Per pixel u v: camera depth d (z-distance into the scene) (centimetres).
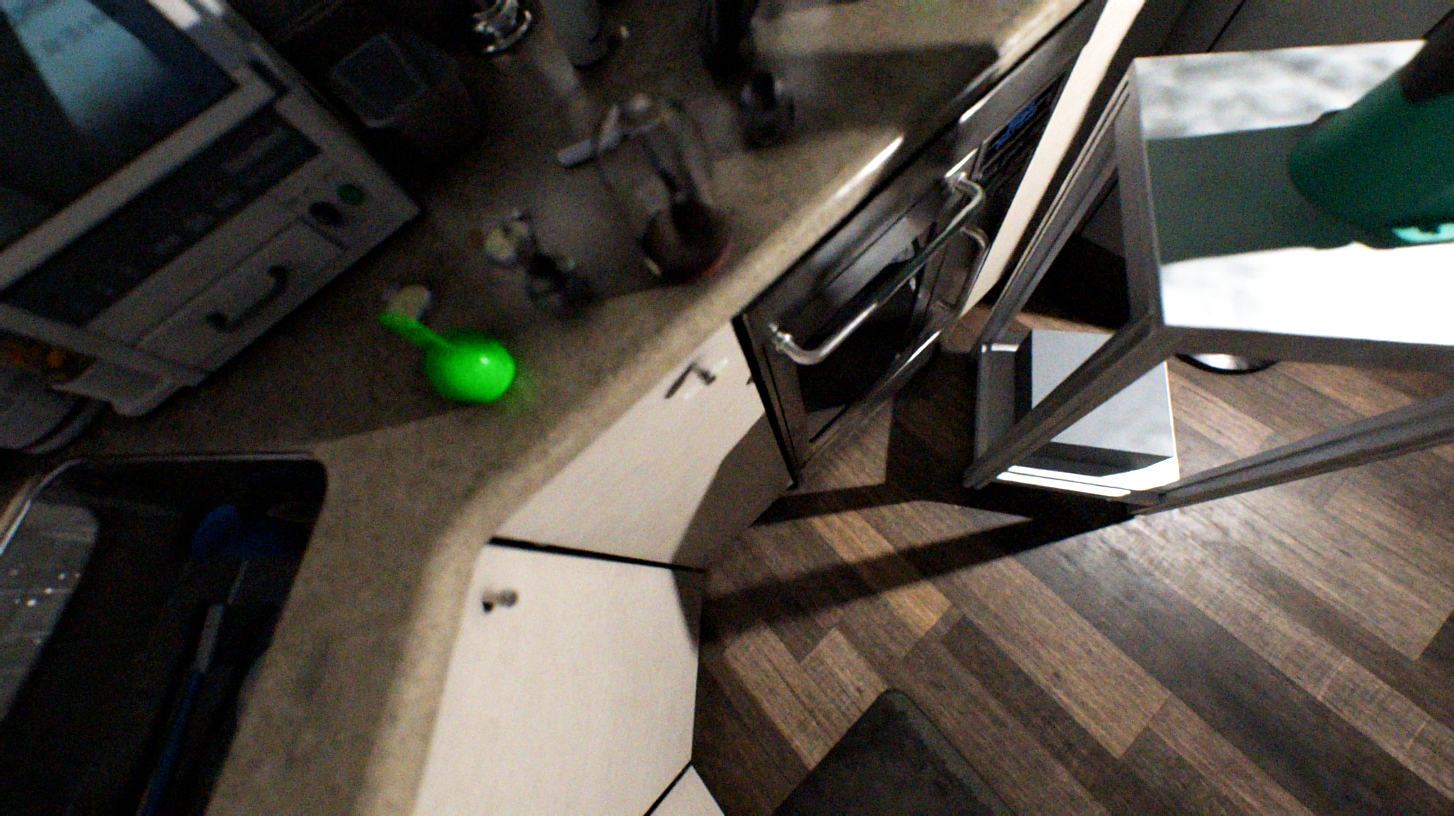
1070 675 95.7
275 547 58.9
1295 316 41.3
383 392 41.2
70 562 48.6
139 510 53.4
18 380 42.9
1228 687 90.2
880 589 108.8
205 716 55.3
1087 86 70.1
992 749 93.8
